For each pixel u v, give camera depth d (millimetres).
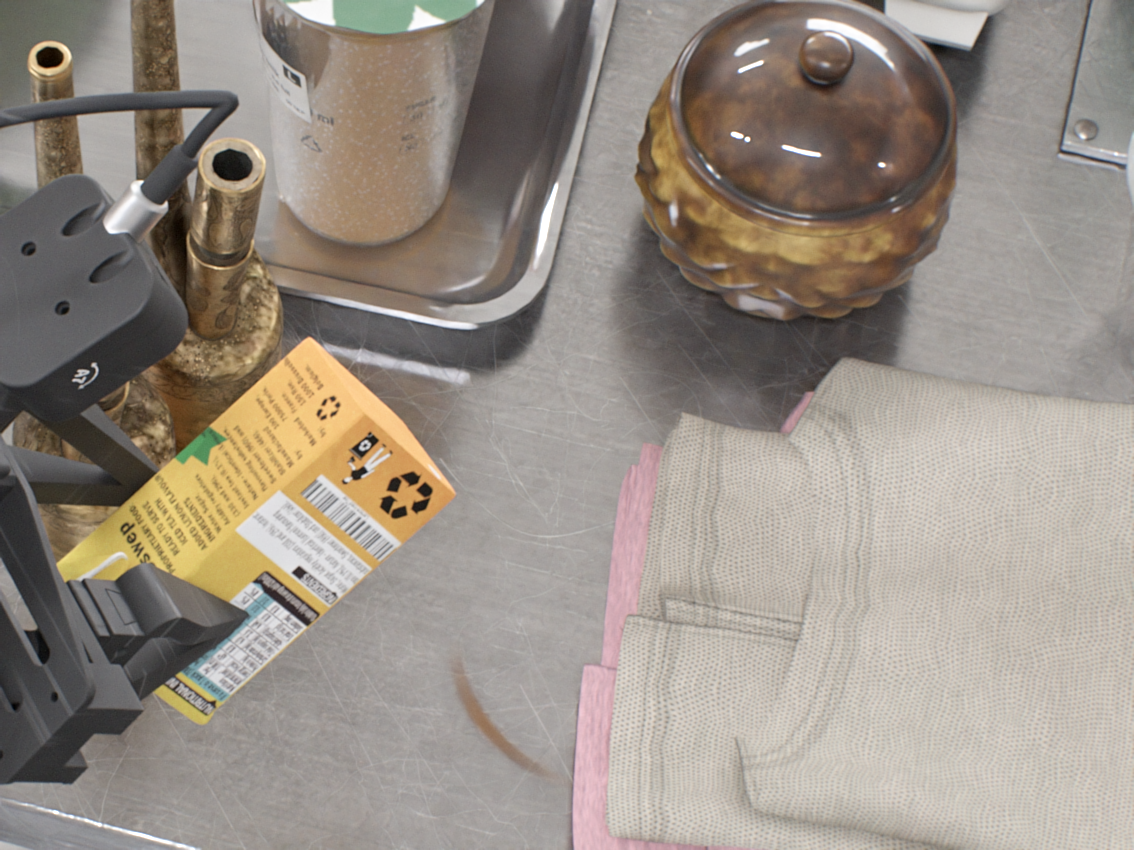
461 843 1114
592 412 1194
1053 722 1117
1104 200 1241
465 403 1195
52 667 850
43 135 959
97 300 814
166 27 992
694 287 1220
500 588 1160
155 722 1133
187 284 1090
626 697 1126
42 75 934
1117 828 1094
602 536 1170
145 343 821
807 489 1166
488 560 1165
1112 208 1239
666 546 1157
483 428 1190
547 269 1199
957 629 1130
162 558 951
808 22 1148
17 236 828
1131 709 1119
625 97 1260
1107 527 1146
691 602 1134
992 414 1160
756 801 1092
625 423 1192
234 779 1124
